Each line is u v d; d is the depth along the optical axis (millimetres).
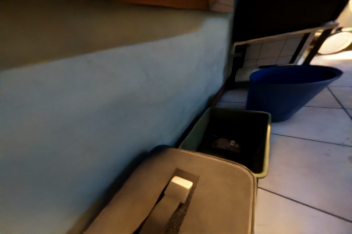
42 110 114
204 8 281
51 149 128
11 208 114
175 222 128
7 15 86
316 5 452
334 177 323
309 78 456
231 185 147
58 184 142
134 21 167
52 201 142
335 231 247
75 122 139
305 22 498
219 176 159
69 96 128
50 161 130
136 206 150
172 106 318
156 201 150
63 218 158
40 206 133
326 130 448
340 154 368
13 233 120
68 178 150
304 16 486
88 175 171
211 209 131
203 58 406
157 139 299
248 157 416
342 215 263
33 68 102
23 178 115
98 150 173
